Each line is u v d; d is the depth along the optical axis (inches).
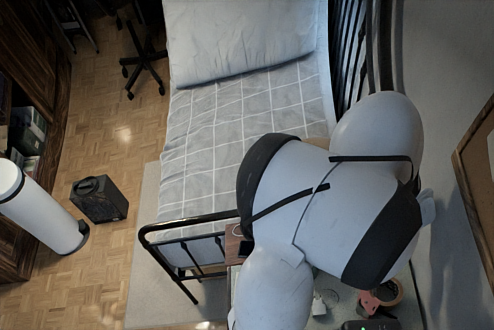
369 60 44.16
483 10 26.88
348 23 58.98
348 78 64.39
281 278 12.86
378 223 10.89
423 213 29.80
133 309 81.51
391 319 32.01
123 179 100.07
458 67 27.92
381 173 12.14
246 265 13.68
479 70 25.53
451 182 27.36
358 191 11.23
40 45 115.18
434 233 31.20
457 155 25.23
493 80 24.04
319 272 40.08
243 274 13.62
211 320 75.11
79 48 128.73
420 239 34.88
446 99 28.74
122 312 82.27
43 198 80.19
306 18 61.75
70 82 124.20
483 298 23.90
